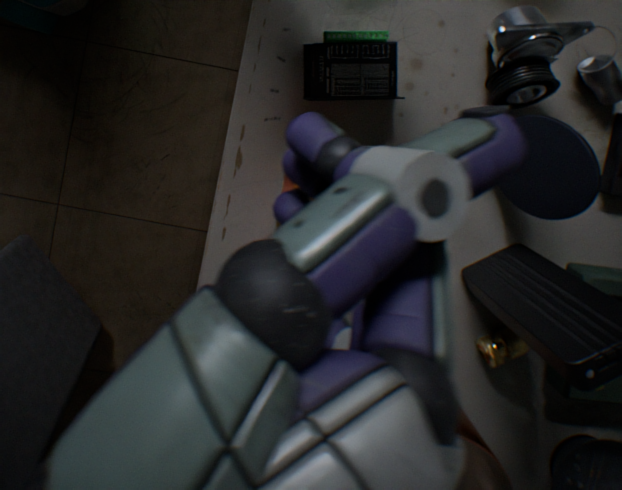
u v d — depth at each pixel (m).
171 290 1.230
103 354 1.232
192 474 0.059
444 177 0.082
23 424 0.807
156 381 0.067
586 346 0.330
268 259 0.075
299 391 0.070
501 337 0.462
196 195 1.218
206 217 1.223
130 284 1.225
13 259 1.074
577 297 0.374
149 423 0.063
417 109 0.464
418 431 0.067
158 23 1.189
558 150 0.398
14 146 1.191
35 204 1.202
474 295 0.459
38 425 0.832
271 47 0.454
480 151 0.086
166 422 0.062
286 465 0.063
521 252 0.456
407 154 0.084
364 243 0.077
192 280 1.231
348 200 0.081
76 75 1.188
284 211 0.154
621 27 0.468
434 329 0.079
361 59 0.429
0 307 0.941
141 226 1.217
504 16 0.425
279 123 0.459
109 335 1.230
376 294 0.088
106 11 1.182
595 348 0.326
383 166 0.086
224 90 1.206
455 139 0.087
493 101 0.436
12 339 0.912
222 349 0.067
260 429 0.063
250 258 0.077
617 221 0.480
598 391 0.453
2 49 1.176
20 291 1.023
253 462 0.062
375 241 0.077
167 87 1.199
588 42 0.468
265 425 0.064
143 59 1.193
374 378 0.071
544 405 0.488
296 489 0.061
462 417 0.423
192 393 0.064
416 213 0.080
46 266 1.165
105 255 1.217
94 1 1.180
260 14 0.452
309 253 0.075
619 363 0.322
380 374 0.072
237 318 0.071
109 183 1.207
